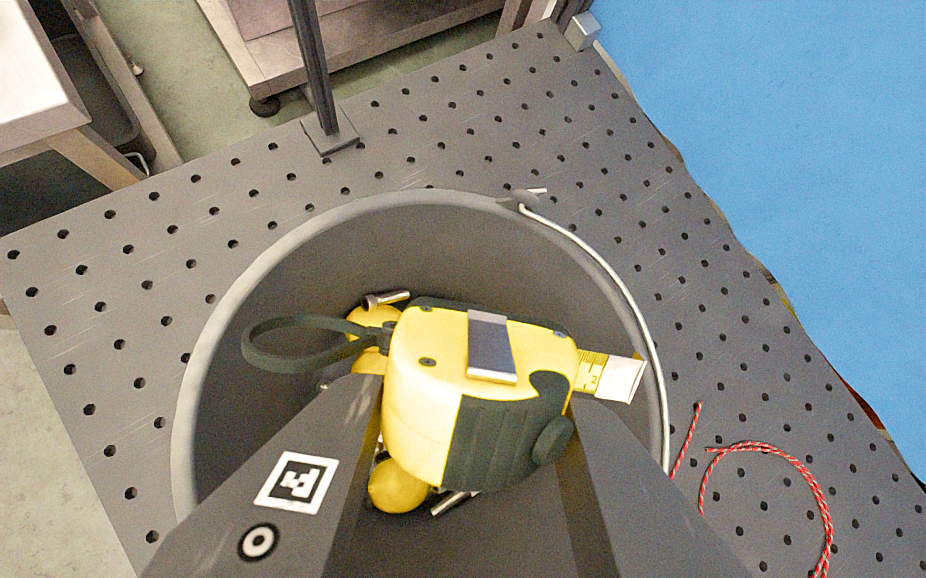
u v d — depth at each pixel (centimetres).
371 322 41.3
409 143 57.6
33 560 99.9
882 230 48.2
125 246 48.0
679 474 52.9
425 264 39.1
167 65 136.7
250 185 52.2
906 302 49.2
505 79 63.6
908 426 57.2
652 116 65.7
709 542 9.6
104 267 46.9
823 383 60.0
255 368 29.4
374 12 137.4
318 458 10.3
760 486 54.4
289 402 38.5
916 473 58.7
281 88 130.6
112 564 102.4
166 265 48.1
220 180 51.7
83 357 44.4
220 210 50.8
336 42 132.0
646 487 10.8
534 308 37.8
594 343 31.7
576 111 64.1
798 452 56.6
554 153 61.5
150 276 47.5
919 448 57.1
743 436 55.7
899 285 49.3
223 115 135.9
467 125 60.0
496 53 64.1
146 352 45.6
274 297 27.4
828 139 47.8
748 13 47.9
